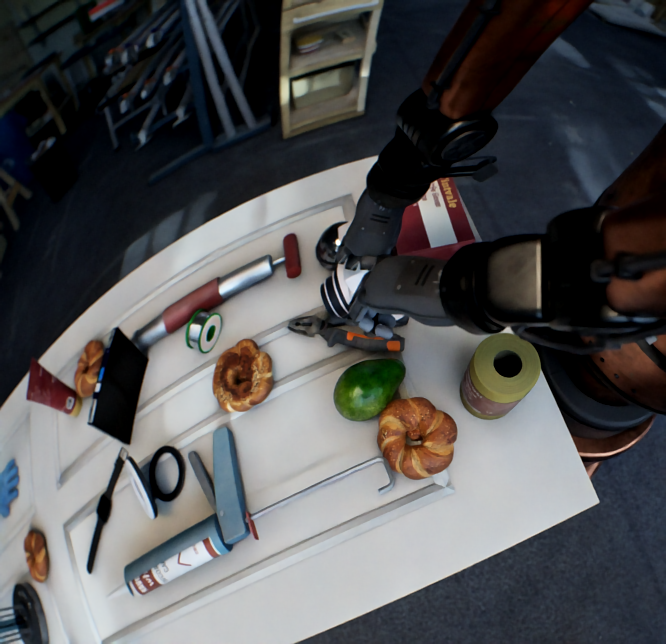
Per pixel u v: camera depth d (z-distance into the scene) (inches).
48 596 9.67
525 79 68.83
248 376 18.72
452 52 6.42
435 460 21.92
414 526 22.51
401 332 23.60
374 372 20.24
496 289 9.70
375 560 21.51
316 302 21.92
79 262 27.72
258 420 20.02
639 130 76.70
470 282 9.82
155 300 17.14
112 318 15.20
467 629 50.95
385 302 11.03
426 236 22.18
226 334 19.54
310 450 21.01
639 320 8.56
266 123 45.26
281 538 19.77
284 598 19.30
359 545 21.32
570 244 8.35
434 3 66.45
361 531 21.39
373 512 21.76
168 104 32.85
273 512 19.79
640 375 21.76
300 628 19.35
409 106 9.13
